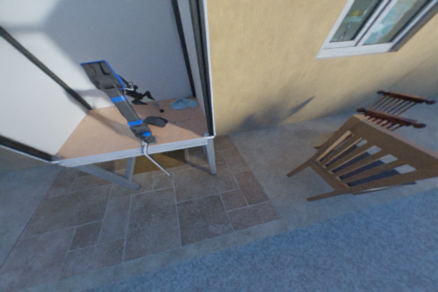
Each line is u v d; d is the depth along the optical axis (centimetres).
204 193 126.2
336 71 133.2
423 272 94.3
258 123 181.7
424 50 135.4
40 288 84.9
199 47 36.7
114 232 105.8
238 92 128.2
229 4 74.0
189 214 113.3
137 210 117.3
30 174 149.5
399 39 123.5
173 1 63.2
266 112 164.8
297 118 193.2
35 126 64.9
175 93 108.5
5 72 59.6
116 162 157.5
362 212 123.3
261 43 95.1
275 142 172.0
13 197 130.3
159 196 125.7
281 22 86.8
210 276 96.7
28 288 85.2
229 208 115.7
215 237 101.1
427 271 94.6
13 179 145.5
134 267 90.5
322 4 83.5
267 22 85.1
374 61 133.1
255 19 82.4
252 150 163.5
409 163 45.7
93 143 75.2
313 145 165.8
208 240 99.8
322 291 89.6
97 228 108.2
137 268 90.1
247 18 81.1
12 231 108.9
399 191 121.0
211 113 59.8
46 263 93.6
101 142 75.5
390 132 47.2
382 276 93.6
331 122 198.0
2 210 121.6
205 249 96.1
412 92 203.1
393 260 99.3
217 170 144.3
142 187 133.0
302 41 100.3
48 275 89.1
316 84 142.5
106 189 132.8
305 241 109.3
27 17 60.1
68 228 109.1
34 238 104.8
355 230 113.5
